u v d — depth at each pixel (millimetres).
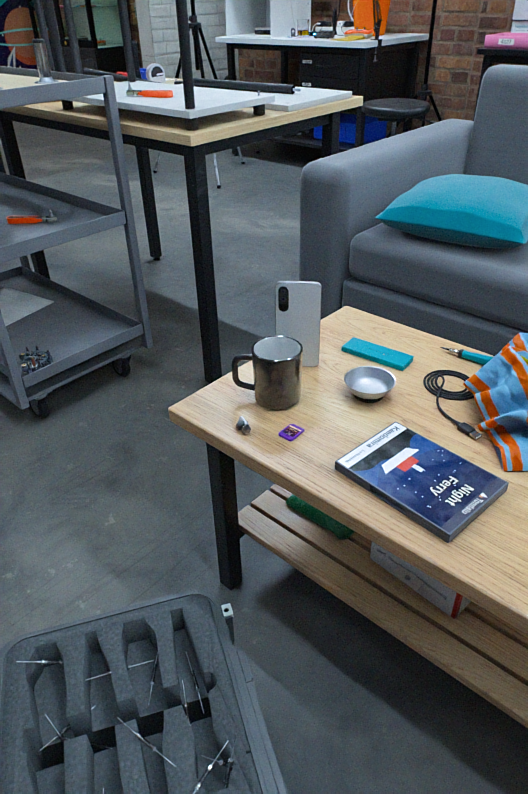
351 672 1065
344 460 835
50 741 875
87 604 1198
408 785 912
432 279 1479
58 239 1489
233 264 2664
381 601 998
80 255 2806
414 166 1738
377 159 1614
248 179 3853
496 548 717
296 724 992
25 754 809
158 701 924
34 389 1652
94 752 919
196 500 1435
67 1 1816
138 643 1007
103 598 1209
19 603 1204
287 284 985
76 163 4344
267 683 1052
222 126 1454
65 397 1817
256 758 808
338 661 1083
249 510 1180
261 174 3949
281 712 1009
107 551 1310
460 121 1976
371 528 753
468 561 702
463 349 1080
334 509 789
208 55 3640
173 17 4239
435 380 1009
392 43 3470
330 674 1063
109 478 1508
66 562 1288
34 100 1322
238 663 924
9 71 1687
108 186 3801
